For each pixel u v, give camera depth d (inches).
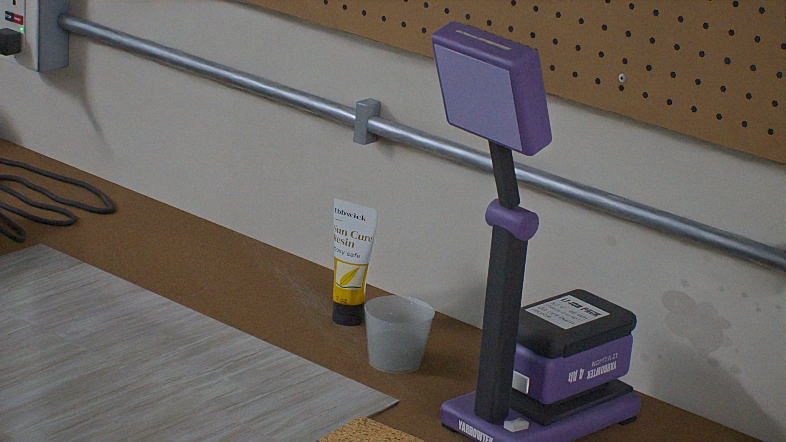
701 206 68.06
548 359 65.69
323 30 77.61
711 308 68.82
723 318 68.59
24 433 64.68
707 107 65.78
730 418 69.42
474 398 67.70
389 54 75.67
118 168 87.71
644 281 70.41
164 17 83.38
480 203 74.51
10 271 77.30
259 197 82.27
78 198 85.73
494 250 63.95
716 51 65.03
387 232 78.00
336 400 68.76
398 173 76.86
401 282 78.17
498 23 70.64
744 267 67.52
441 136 74.97
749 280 67.51
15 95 91.22
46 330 72.38
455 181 75.06
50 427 65.22
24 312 73.73
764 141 64.67
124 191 86.98
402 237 77.54
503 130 60.44
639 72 67.21
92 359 70.36
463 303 76.30
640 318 70.93
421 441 64.11
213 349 71.94
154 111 85.24
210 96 82.72
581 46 68.52
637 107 67.61
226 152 82.92
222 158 83.16
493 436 65.53
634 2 66.65
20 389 67.68
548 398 65.99
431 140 74.28
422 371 71.78
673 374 70.58
